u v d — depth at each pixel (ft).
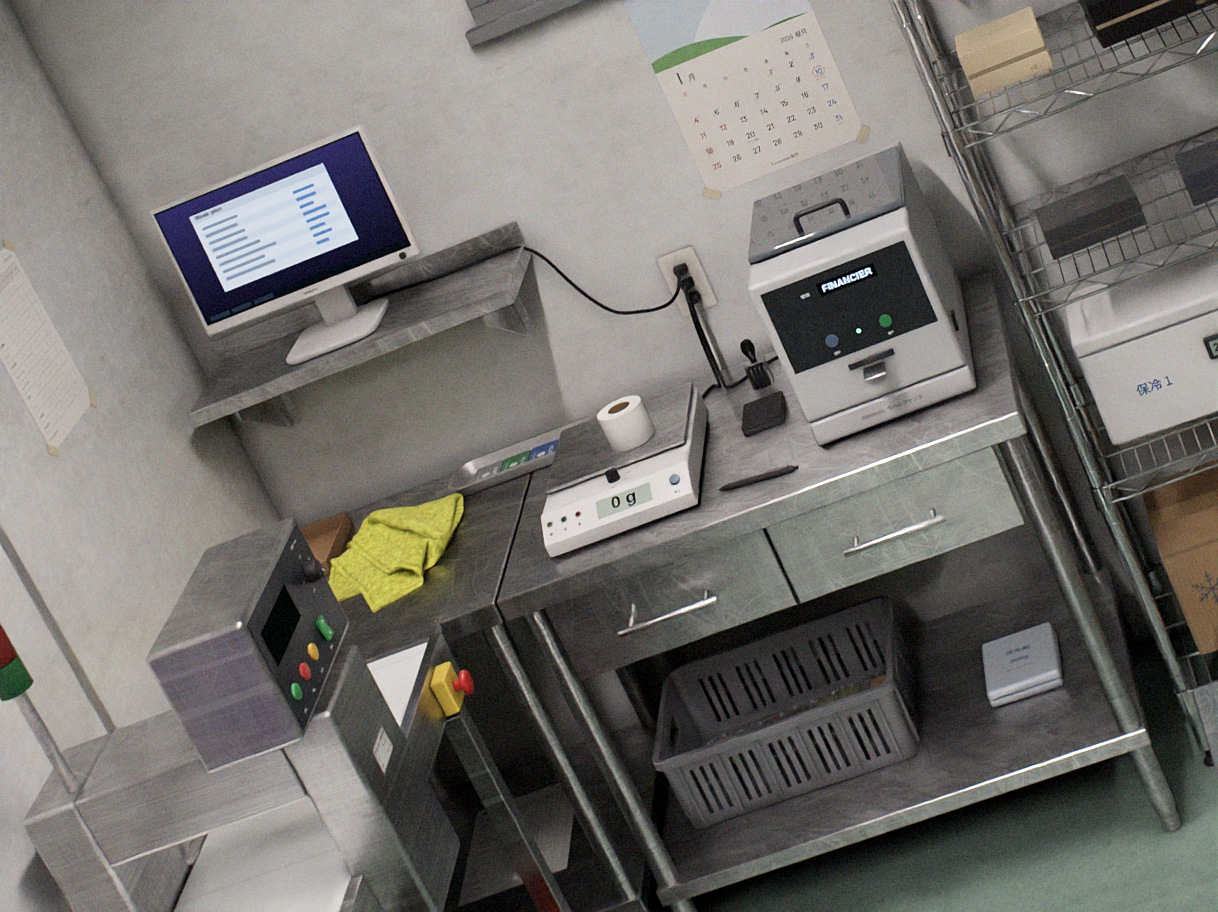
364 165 12.919
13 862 10.036
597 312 13.617
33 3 13.251
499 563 12.375
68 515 11.656
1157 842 12.180
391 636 12.074
